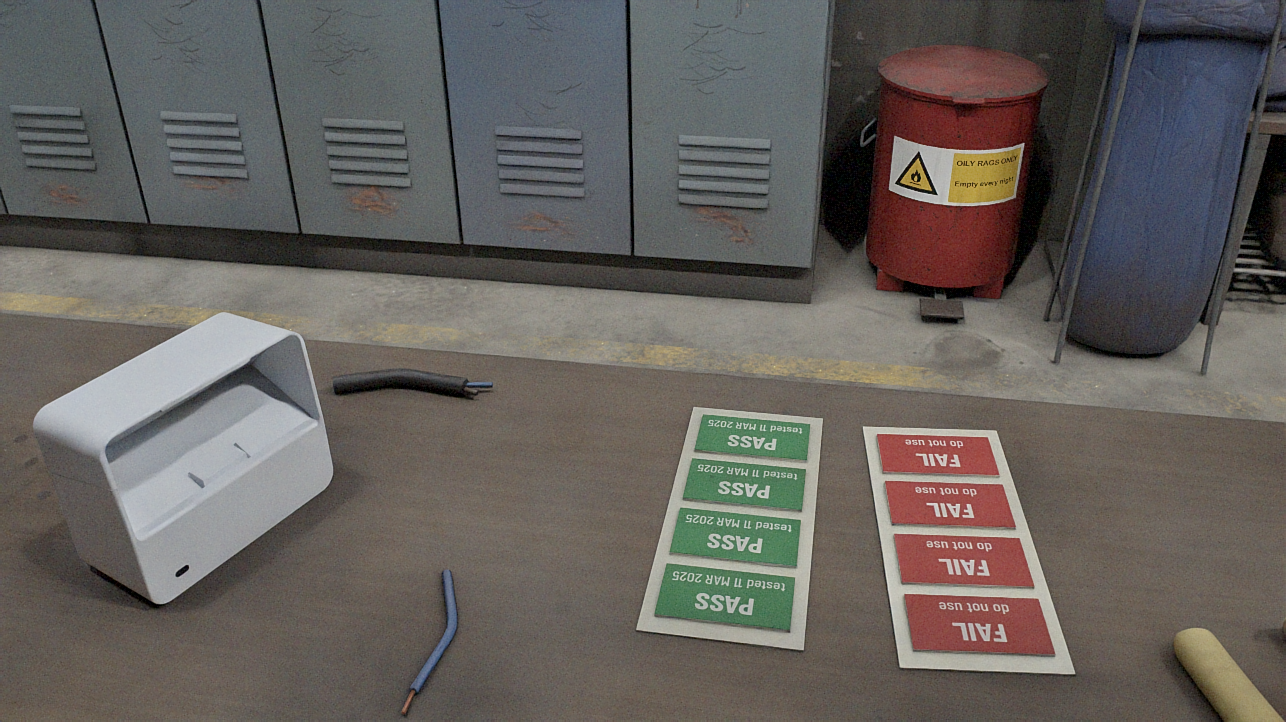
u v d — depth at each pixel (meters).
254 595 0.394
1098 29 2.374
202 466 0.401
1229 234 2.030
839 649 0.368
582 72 2.213
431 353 0.534
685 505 0.432
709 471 0.448
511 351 2.283
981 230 2.321
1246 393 2.112
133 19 2.328
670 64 2.173
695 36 2.135
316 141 2.400
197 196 2.528
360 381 0.502
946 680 0.356
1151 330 2.154
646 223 2.359
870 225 2.479
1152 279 2.096
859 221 2.760
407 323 2.388
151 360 0.398
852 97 2.604
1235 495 0.433
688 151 2.258
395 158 2.381
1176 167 1.983
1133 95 1.961
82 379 0.518
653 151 2.273
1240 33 1.838
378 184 2.422
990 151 2.227
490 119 2.301
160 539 0.380
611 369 0.519
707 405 0.493
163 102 2.418
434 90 2.290
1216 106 1.926
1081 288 2.162
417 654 0.369
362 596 0.393
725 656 0.367
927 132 2.237
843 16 2.513
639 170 2.300
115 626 0.381
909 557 0.403
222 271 2.613
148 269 2.628
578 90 2.234
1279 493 0.434
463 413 0.490
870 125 2.447
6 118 2.513
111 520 0.371
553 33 2.183
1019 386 2.145
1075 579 0.395
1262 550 0.406
